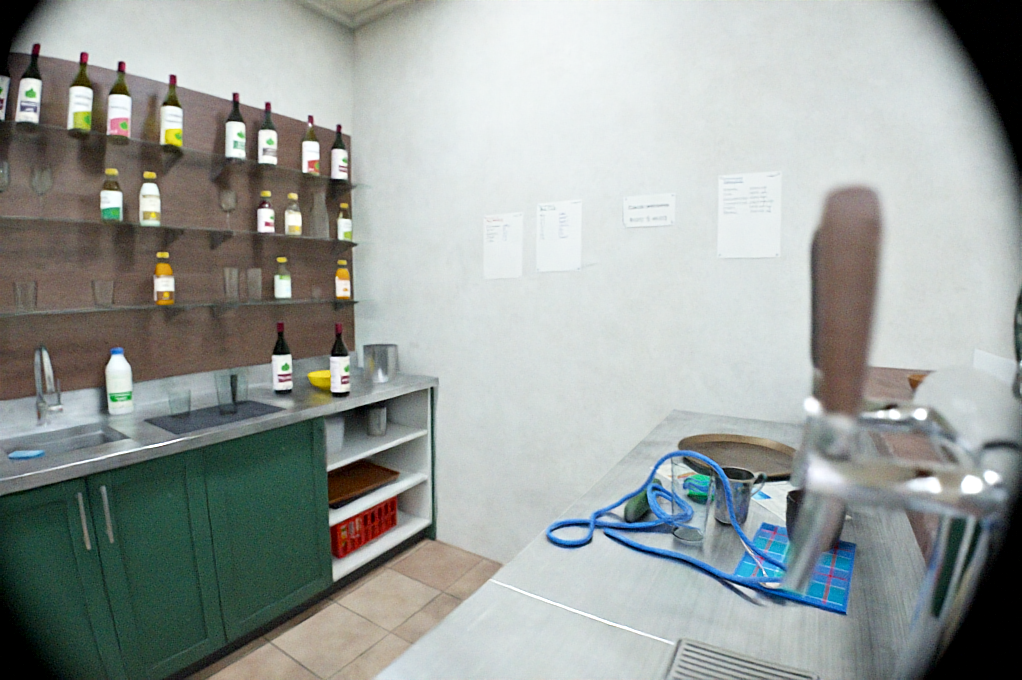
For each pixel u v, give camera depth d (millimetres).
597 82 1913
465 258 2344
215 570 1561
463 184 2315
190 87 1936
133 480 1331
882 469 226
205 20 1949
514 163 2154
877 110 1399
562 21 1968
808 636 583
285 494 1795
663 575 754
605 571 772
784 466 1203
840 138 1471
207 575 1528
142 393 1847
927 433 335
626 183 1887
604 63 1889
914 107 1334
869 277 221
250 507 1672
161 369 1910
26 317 1490
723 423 1626
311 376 2140
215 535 1553
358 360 2826
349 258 2721
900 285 1415
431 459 2539
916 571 590
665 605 677
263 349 2308
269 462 1733
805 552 249
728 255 1702
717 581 729
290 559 1820
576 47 1946
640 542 861
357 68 2650
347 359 2019
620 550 836
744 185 1651
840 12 1415
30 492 1098
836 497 237
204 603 1517
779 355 1639
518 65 2101
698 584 725
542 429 2185
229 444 1592
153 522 1387
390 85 2523
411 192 2499
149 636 1362
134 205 1779
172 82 1744
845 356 229
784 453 1300
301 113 2420
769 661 518
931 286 1364
